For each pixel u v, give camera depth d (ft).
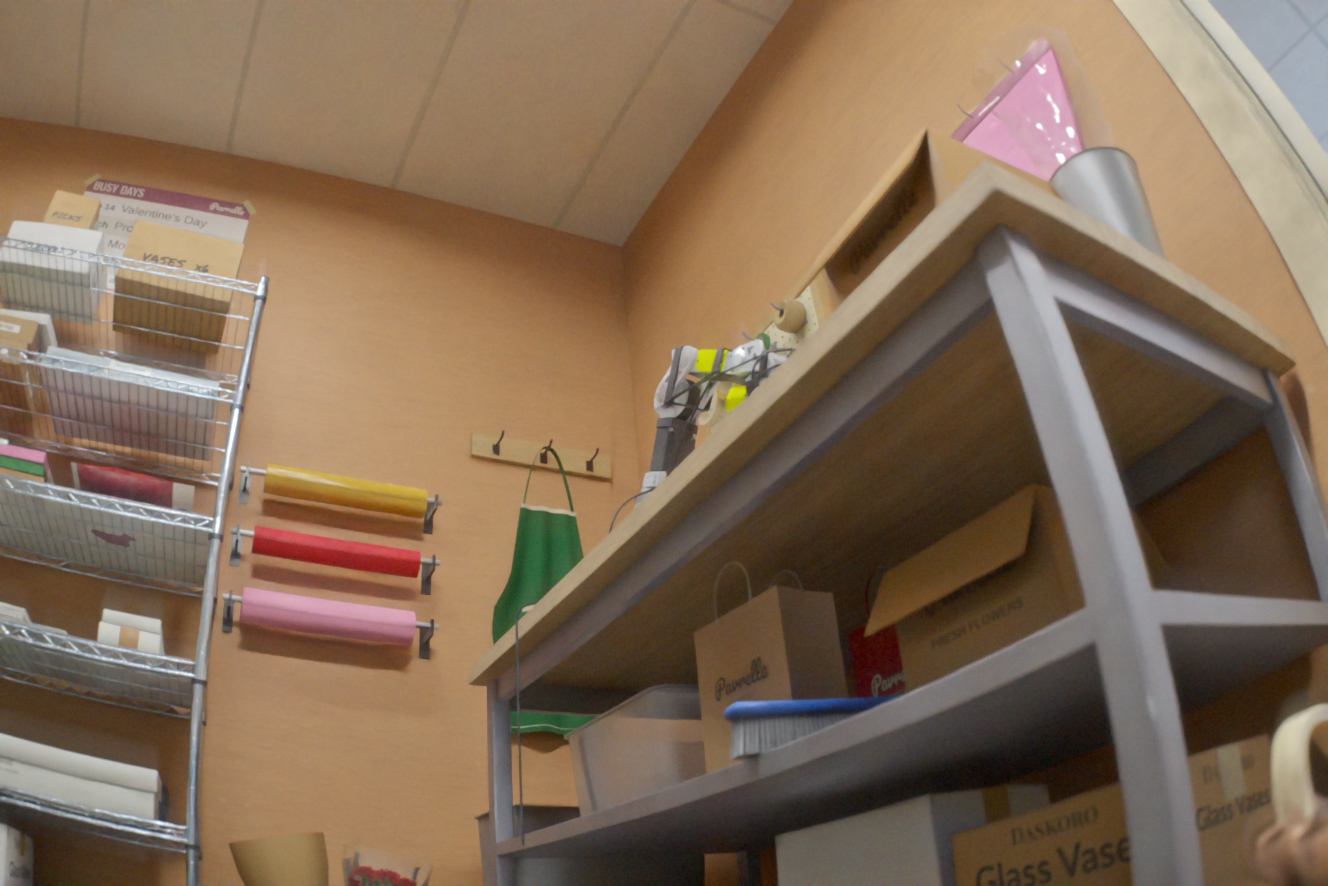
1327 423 3.029
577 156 9.844
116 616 5.284
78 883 5.079
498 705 5.797
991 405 3.292
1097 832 2.219
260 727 6.517
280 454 7.808
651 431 9.406
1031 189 2.424
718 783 3.212
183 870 5.594
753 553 4.318
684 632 5.267
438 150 9.591
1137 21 4.203
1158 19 4.047
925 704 2.356
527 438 9.103
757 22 8.400
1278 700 2.994
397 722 7.067
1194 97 3.826
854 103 6.970
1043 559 2.743
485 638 7.813
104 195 8.203
